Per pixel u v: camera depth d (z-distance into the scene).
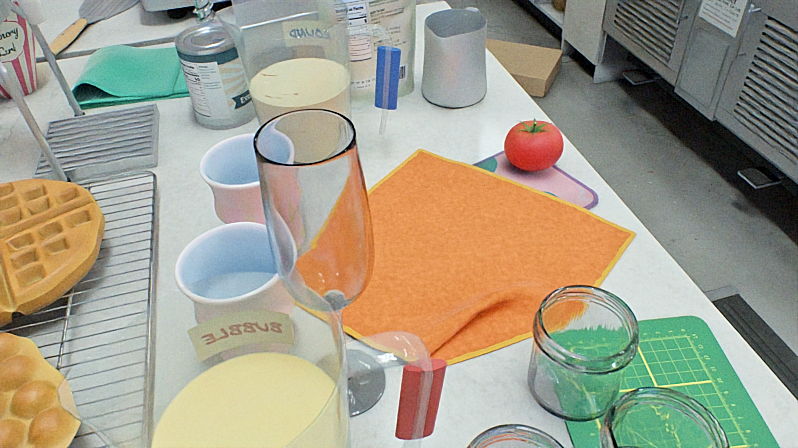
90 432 0.402
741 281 1.719
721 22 1.794
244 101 0.710
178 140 0.705
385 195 0.610
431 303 0.501
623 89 2.540
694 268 1.764
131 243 0.541
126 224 0.596
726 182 2.054
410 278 0.521
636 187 2.053
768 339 1.563
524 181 0.617
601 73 2.561
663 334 0.467
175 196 0.626
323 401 0.341
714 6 1.807
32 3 0.578
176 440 0.326
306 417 0.334
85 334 0.494
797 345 1.549
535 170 0.612
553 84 2.594
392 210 0.590
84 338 0.491
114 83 0.786
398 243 0.555
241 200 0.500
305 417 0.334
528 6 3.158
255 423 0.332
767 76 1.672
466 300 0.501
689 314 0.485
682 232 1.879
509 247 0.544
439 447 0.409
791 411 0.417
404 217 0.581
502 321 0.486
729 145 2.212
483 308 0.476
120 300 0.521
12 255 0.498
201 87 0.683
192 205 0.614
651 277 0.516
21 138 0.723
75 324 0.503
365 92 0.729
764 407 0.421
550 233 0.557
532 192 0.602
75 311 0.513
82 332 0.496
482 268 0.527
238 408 0.340
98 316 0.508
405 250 0.547
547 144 0.593
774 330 1.587
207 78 0.674
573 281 0.515
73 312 0.513
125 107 0.768
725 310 1.640
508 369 0.453
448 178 0.624
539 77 2.473
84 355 0.478
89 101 0.766
